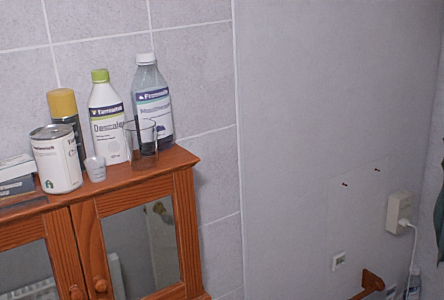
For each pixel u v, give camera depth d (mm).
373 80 1384
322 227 1467
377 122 1458
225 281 1282
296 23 1150
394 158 1573
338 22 1229
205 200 1151
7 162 807
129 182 837
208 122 1083
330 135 1352
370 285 1658
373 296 1785
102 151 889
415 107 1550
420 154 1657
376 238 1666
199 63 1020
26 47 815
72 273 846
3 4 772
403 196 1609
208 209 1166
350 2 1231
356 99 1367
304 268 1481
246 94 1131
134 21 909
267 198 1287
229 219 1218
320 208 1432
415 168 1668
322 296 1587
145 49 939
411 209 1649
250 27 1077
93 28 869
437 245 1693
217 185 1158
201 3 977
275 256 1383
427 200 1733
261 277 1376
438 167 1654
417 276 1870
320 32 1204
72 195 792
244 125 1158
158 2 924
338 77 1295
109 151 891
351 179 1474
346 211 1513
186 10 963
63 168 782
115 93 869
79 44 864
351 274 1647
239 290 1325
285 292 1464
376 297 1800
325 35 1218
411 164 1644
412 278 1852
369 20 1294
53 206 771
